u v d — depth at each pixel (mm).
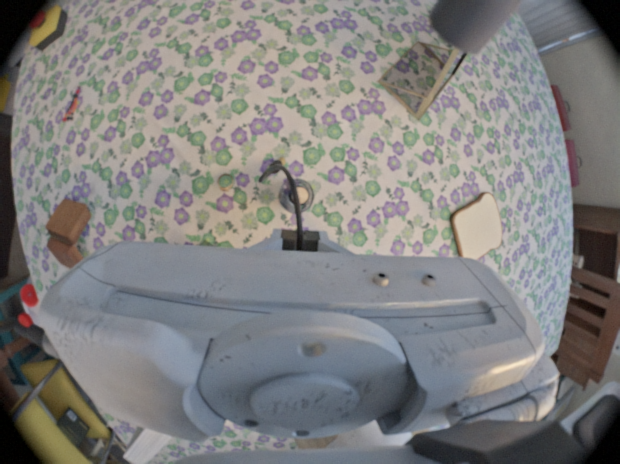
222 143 321
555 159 433
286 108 329
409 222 380
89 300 64
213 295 81
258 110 323
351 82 337
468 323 79
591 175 895
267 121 327
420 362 61
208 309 78
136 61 276
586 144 865
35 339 55
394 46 338
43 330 59
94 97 270
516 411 51
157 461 369
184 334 58
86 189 291
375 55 336
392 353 59
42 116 248
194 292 81
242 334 55
